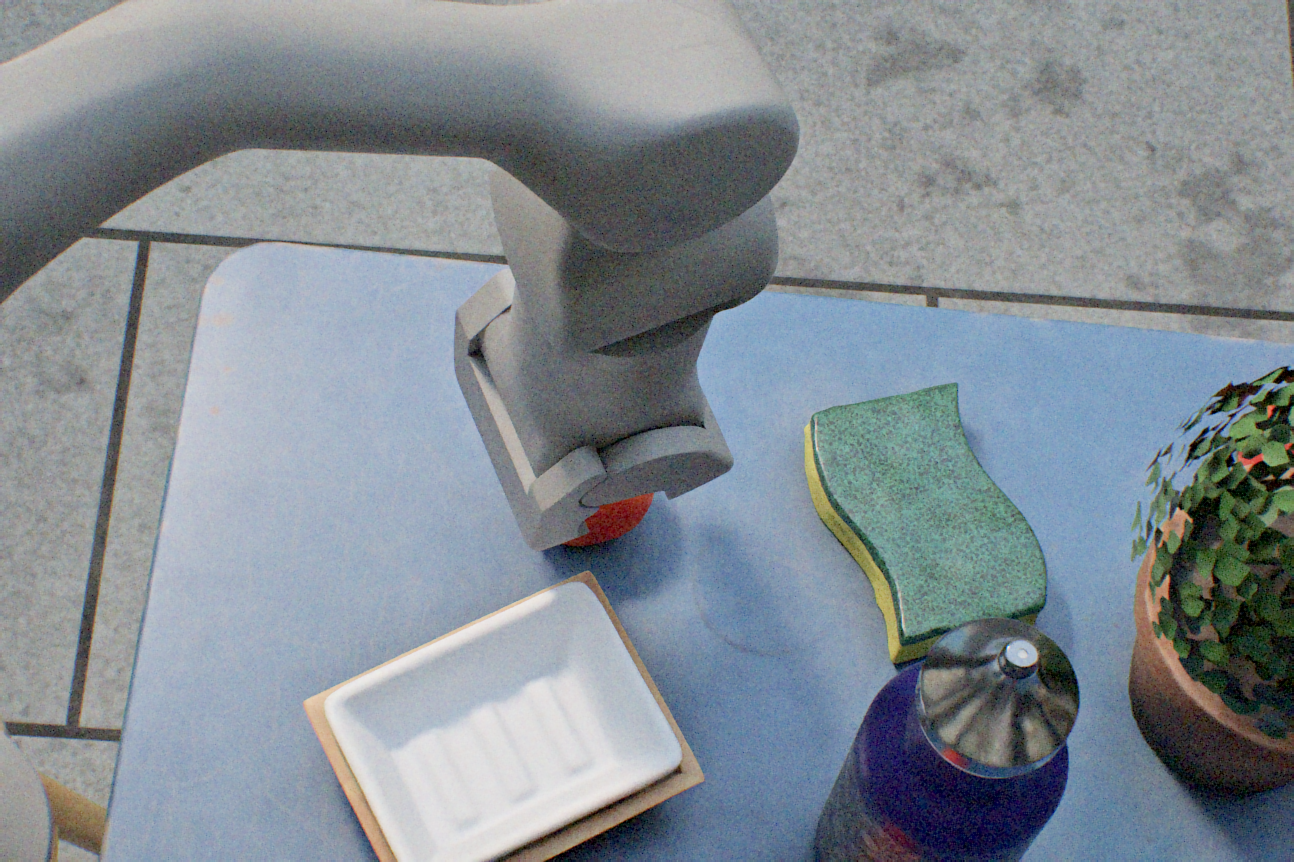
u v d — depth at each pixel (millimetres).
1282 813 1019
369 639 1024
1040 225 1999
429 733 983
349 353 1079
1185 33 2088
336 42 607
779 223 1983
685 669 1028
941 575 1026
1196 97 2061
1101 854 1006
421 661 970
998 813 860
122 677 1786
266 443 1059
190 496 1046
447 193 1975
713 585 1045
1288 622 851
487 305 896
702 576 1046
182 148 588
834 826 941
